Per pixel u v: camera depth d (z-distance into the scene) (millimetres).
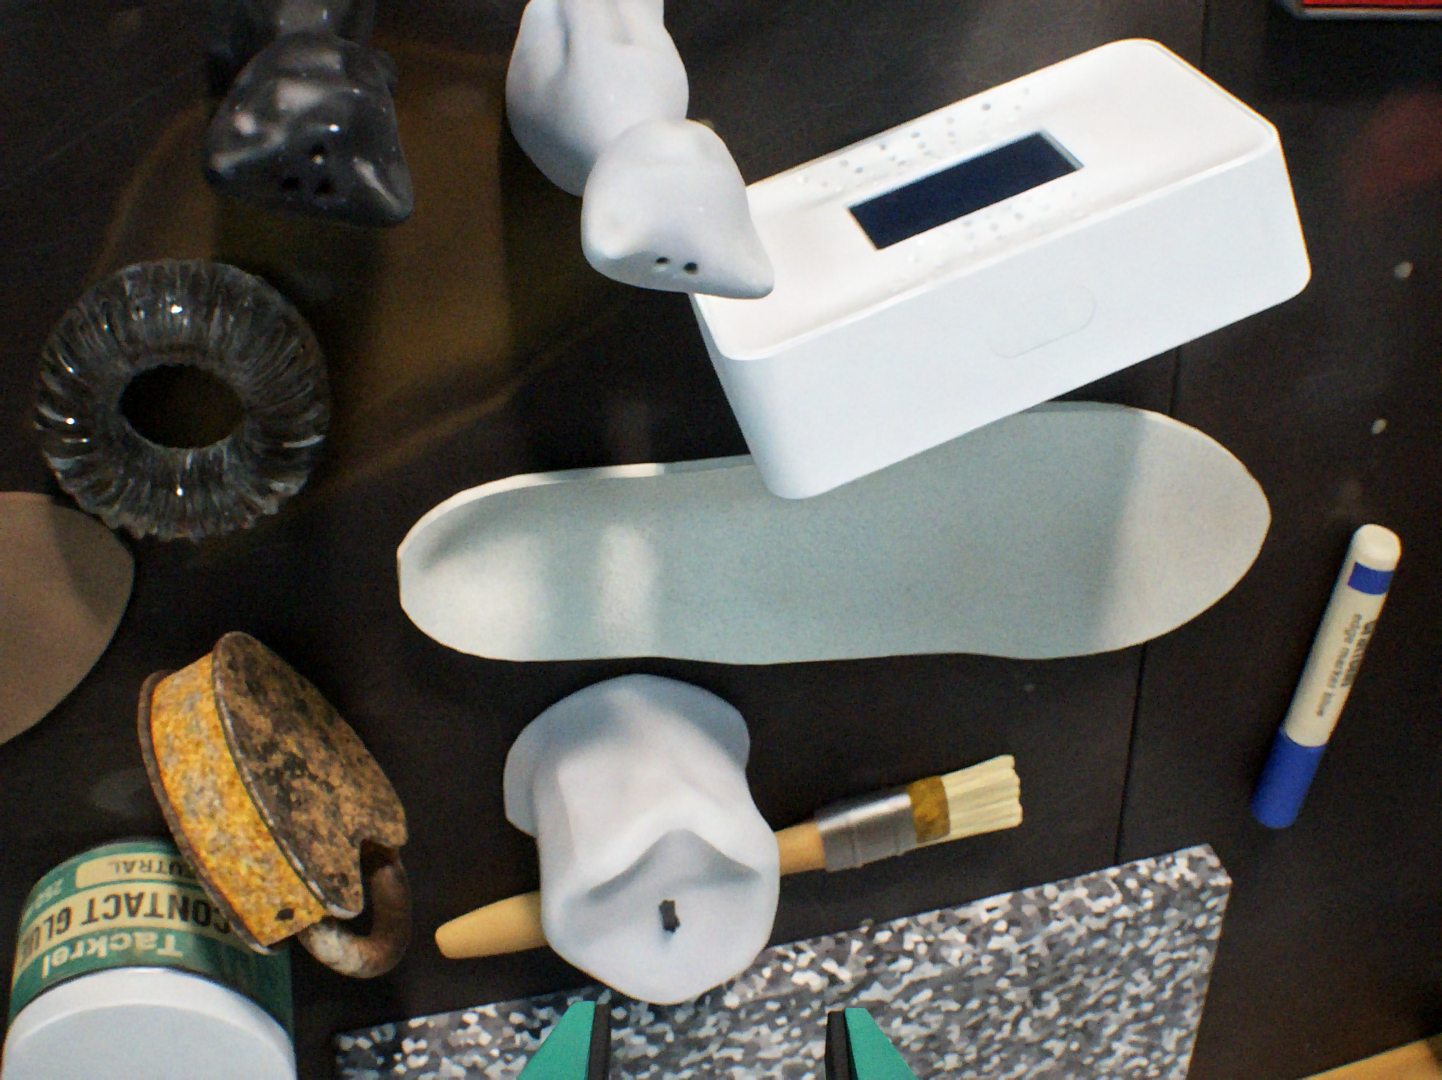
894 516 480
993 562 501
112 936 458
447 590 457
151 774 406
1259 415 498
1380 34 429
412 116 386
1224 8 415
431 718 494
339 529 448
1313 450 512
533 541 459
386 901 478
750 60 397
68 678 451
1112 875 605
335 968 430
